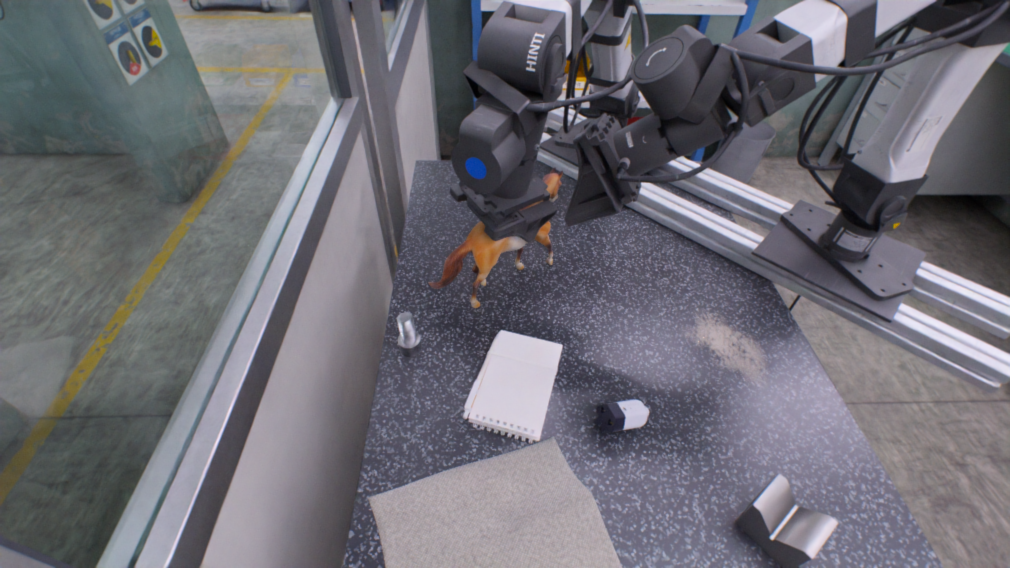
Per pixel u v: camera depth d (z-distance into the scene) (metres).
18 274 1.876
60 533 1.232
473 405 0.575
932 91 0.528
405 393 0.597
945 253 2.106
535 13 0.458
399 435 0.557
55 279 1.862
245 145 2.598
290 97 3.019
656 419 0.580
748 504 0.512
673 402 0.597
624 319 0.691
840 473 0.539
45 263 1.922
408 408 0.582
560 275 0.752
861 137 2.296
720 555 0.477
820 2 0.450
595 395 0.601
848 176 0.652
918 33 1.992
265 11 4.144
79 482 1.323
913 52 0.416
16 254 1.955
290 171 2.431
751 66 0.457
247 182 2.354
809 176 2.520
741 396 0.606
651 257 0.787
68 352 1.625
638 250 0.799
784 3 2.097
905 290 0.667
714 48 0.435
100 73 1.798
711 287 0.741
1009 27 0.470
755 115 0.470
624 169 0.508
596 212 0.584
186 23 3.918
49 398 1.501
